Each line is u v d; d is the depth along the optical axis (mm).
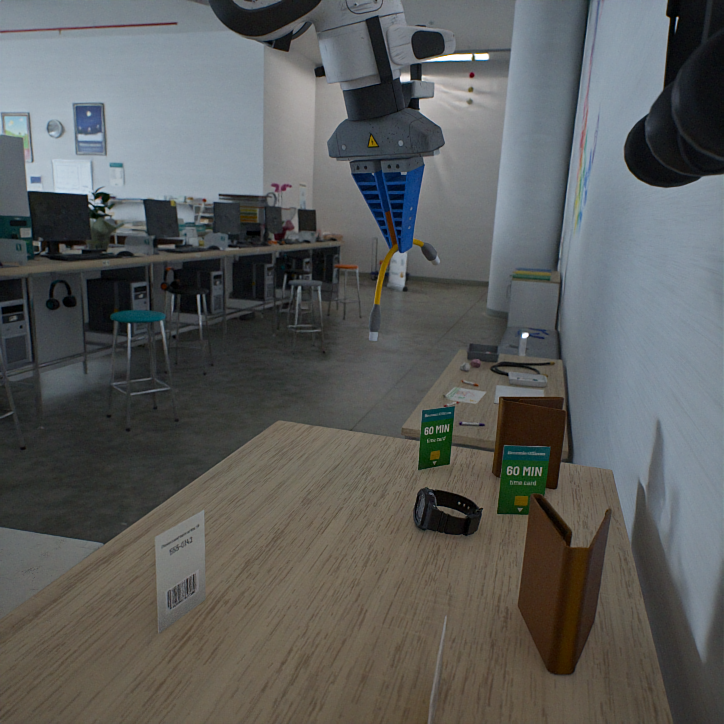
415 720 421
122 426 3660
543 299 6313
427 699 439
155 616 515
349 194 12807
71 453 3233
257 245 5891
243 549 622
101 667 455
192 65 10704
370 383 4850
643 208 1127
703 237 655
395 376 5098
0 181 4012
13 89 11876
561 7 7344
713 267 601
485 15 8997
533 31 7500
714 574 491
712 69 292
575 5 7367
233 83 10556
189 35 10604
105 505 2693
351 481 793
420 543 650
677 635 576
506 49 10482
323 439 935
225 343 5532
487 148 11820
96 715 412
